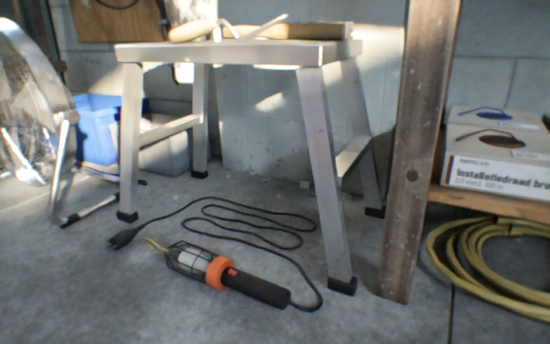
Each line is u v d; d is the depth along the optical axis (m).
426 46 0.450
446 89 0.810
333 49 0.578
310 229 0.848
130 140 0.811
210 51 0.622
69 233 0.866
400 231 0.568
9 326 0.593
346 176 0.632
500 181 0.501
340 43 0.610
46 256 0.778
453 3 0.418
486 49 0.825
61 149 0.845
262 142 1.133
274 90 1.040
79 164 1.319
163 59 0.681
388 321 0.586
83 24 1.463
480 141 0.559
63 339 0.566
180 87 1.349
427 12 0.435
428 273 0.697
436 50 0.446
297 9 0.914
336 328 0.575
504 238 0.803
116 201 1.024
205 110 1.032
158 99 1.435
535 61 0.787
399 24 0.809
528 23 0.768
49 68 0.839
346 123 0.967
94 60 1.540
